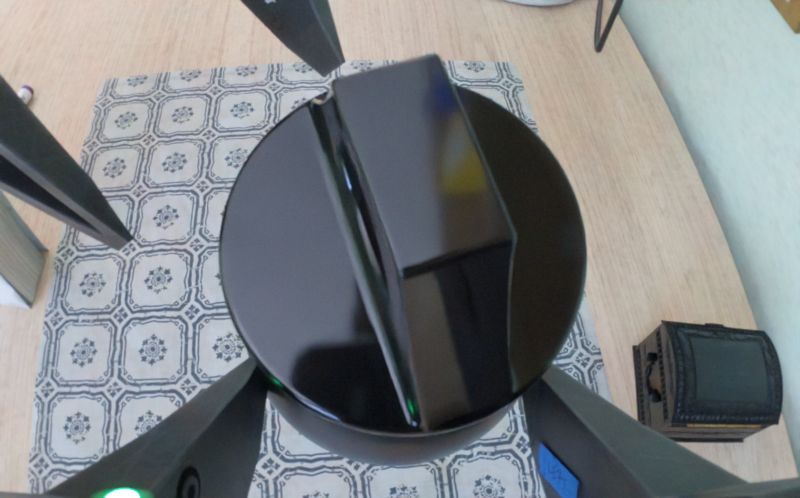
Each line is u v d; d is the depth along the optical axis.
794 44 0.372
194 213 0.411
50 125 0.442
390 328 0.077
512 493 0.338
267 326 0.080
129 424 0.333
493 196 0.056
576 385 0.106
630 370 0.385
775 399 0.325
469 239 0.055
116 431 0.329
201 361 0.358
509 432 0.356
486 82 0.505
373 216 0.058
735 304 0.420
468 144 0.058
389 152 0.057
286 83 0.482
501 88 0.504
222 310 0.377
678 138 0.502
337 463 0.337
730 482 0.072
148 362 0.354
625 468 0.078
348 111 0.058
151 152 0.434
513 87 0.506
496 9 0.565
